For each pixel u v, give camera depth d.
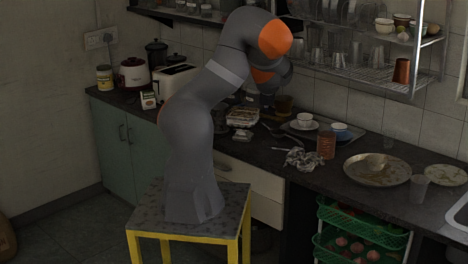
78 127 3.167
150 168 2.895
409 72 2.039
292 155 2.205
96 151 3.327
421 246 1.828
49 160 3.085
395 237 2.050
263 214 2.354
